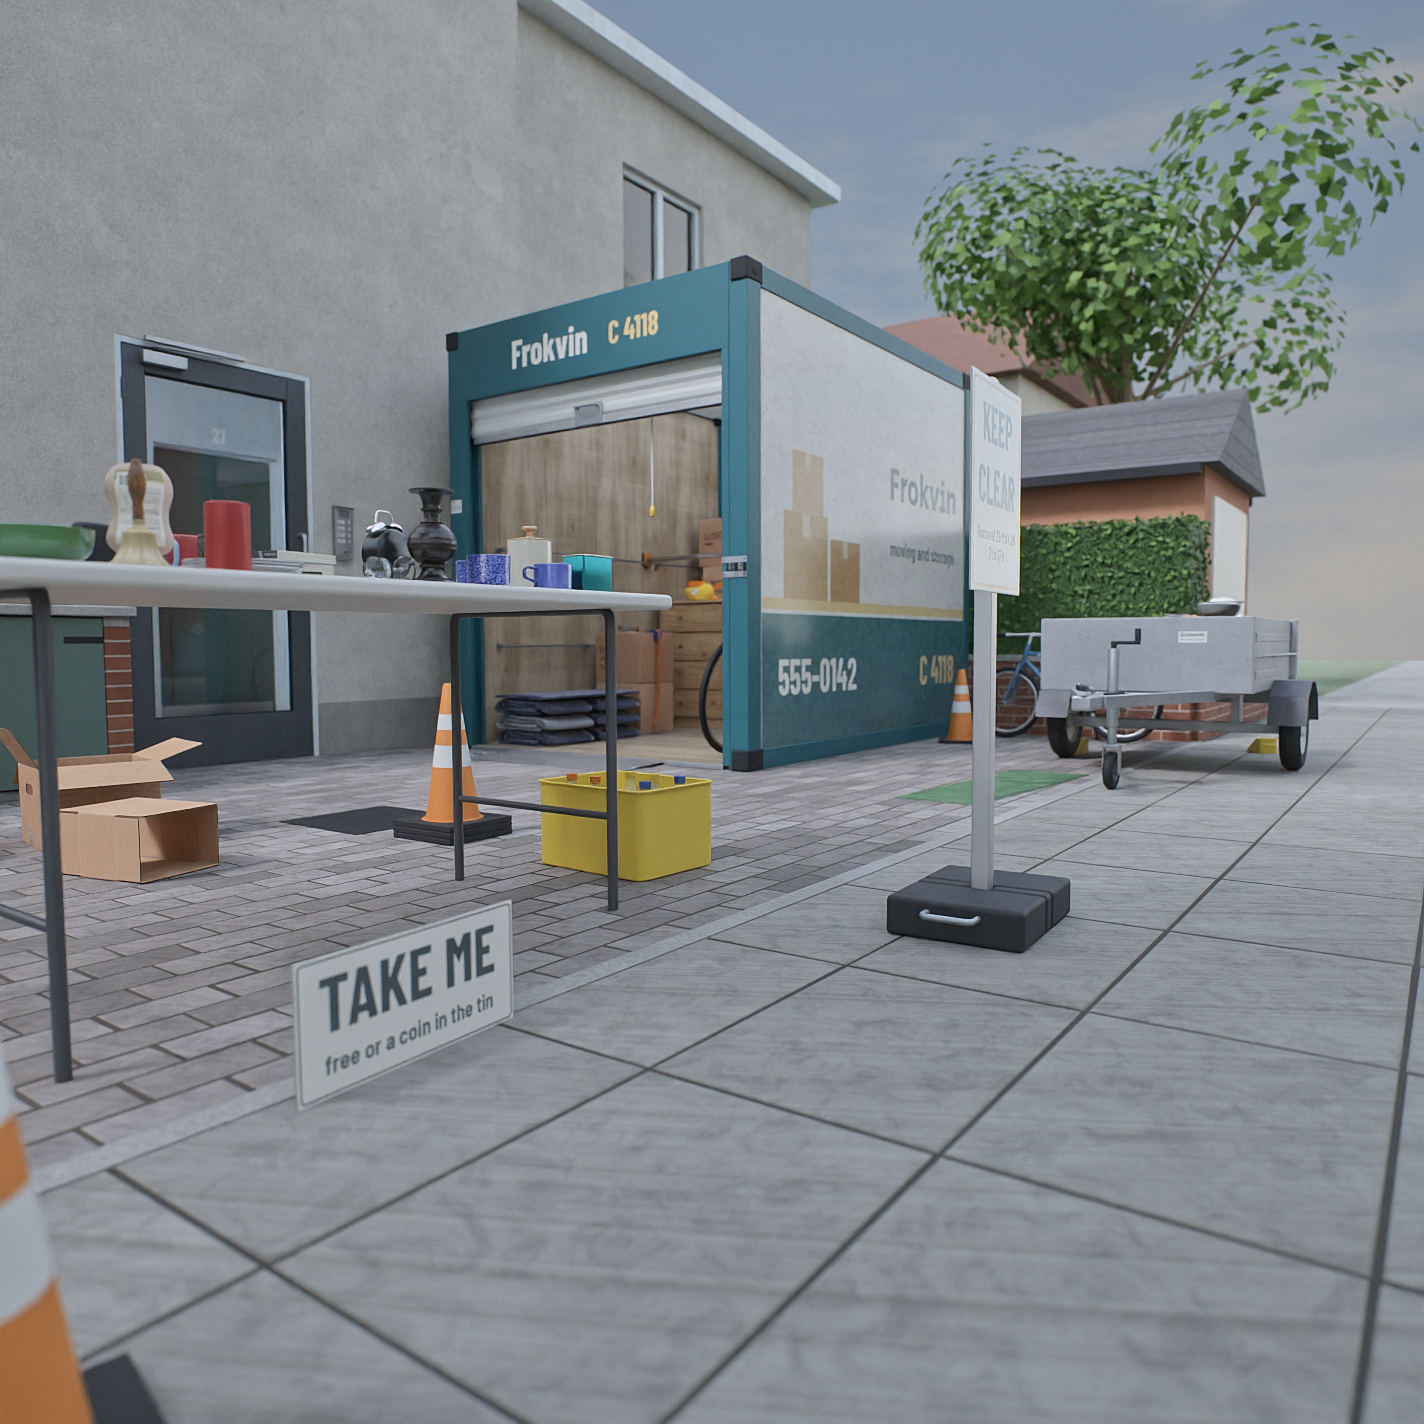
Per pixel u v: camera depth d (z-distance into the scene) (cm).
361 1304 97.9
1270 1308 96.6
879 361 612.7
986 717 227.6
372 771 519.5
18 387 464.6
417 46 633.6
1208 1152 126.7
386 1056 151.9
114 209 494.9
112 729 450.3
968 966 201.5
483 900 255.6
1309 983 189.9
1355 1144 128.2
